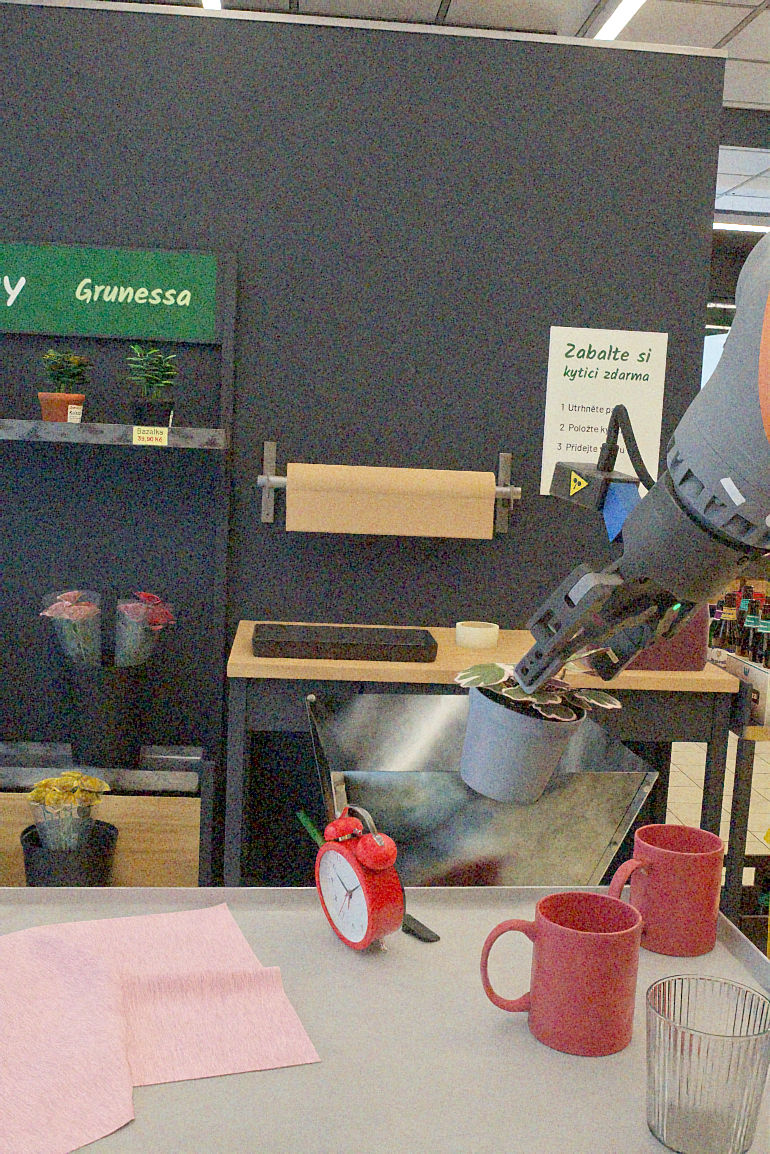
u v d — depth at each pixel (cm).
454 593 294.4
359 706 223.2
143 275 276.4
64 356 261.5
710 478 64.6
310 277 281.8
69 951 94.6
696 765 489.3
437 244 283.1
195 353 282.0
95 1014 85.7
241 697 240.5
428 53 277.2
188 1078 79.7
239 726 241.2
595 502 74.0
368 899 97.2
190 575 288.7
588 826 184.6
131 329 277.8
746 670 258.2
